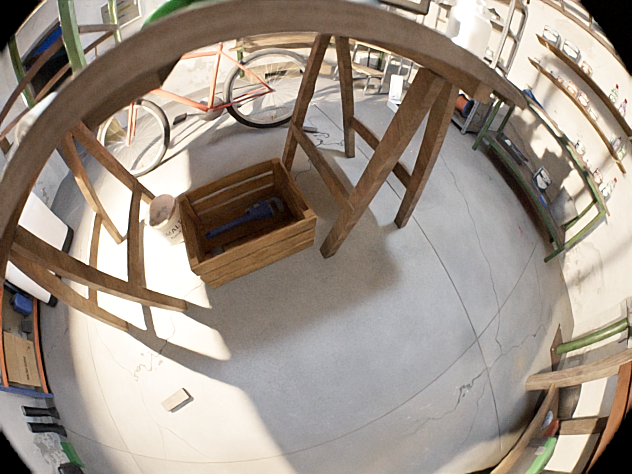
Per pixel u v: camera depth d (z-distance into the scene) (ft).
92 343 1.637
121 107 0.247
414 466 1.190
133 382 1.572
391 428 1.606
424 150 1.548
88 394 1.085
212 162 3.338
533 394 1.238
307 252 2.640
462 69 0.407
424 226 2.917
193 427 1.462
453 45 0.307
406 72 6.343
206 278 2.016
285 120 3.761
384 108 4.647
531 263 2.715
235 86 5.140
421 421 1.606
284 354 2.073
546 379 0.956
